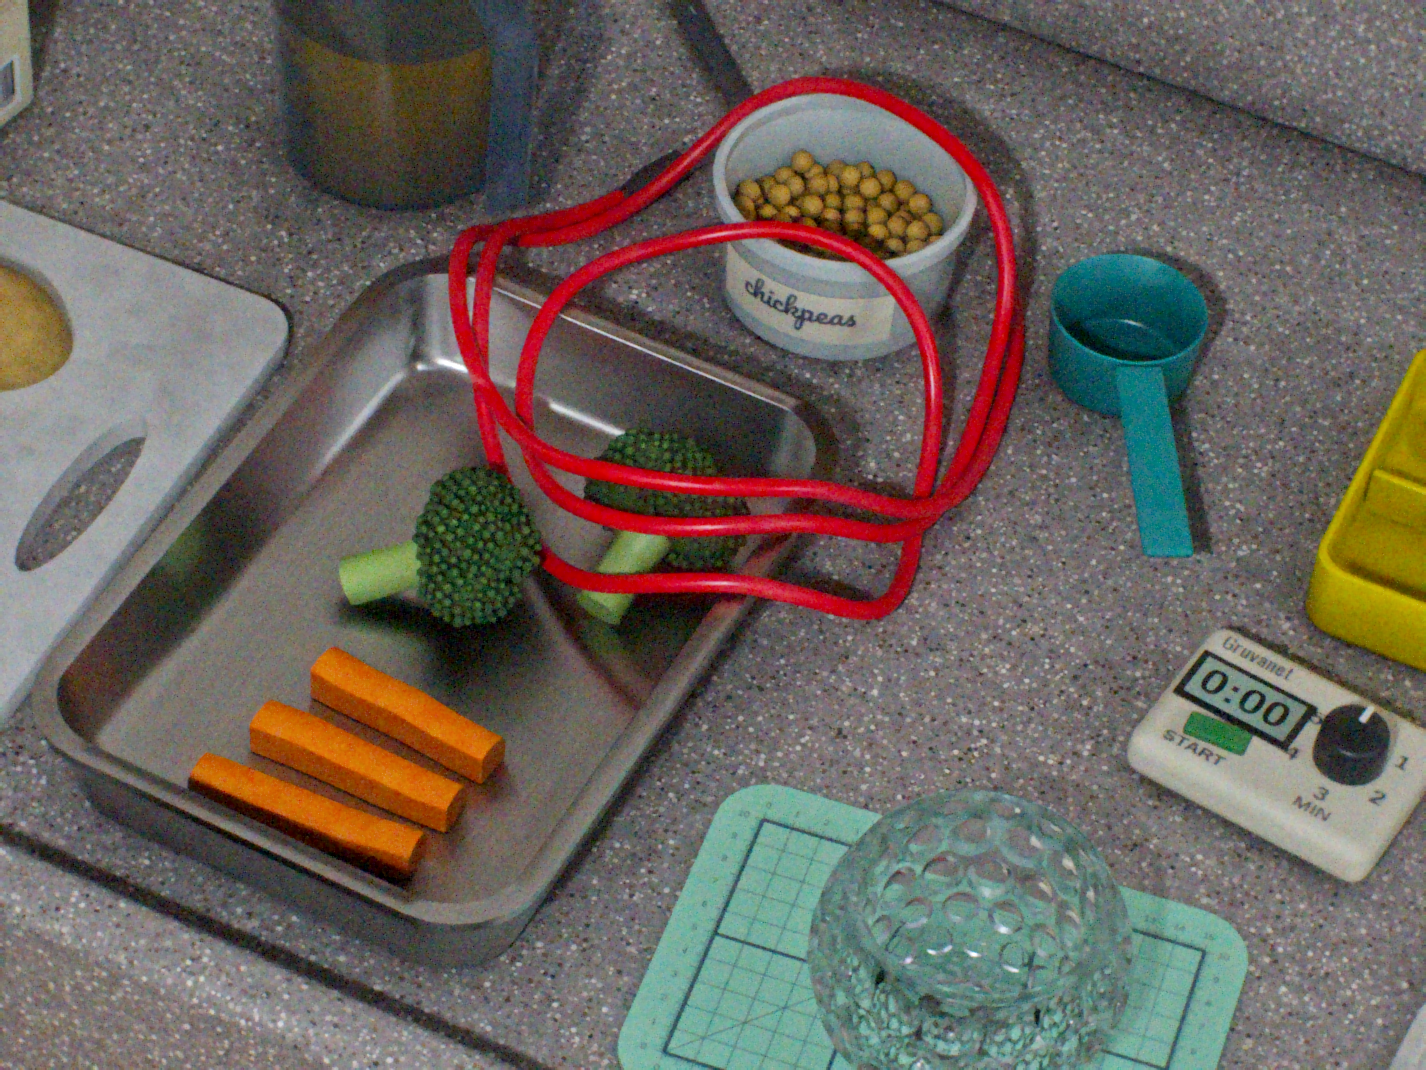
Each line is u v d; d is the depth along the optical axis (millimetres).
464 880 1278
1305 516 1419
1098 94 1569
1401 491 1402
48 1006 1255
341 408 1395
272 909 1270
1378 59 1518
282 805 1276
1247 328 1483
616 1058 1240
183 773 1300
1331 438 1447
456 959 1246
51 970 1239
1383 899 1303
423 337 1424
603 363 1402
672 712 1323
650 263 1485
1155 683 1361
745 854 1296
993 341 1439
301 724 1298
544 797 1304
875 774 1325
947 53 1579
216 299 1441
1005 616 1377
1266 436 1445
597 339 1397
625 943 1270
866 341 1446
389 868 1273
